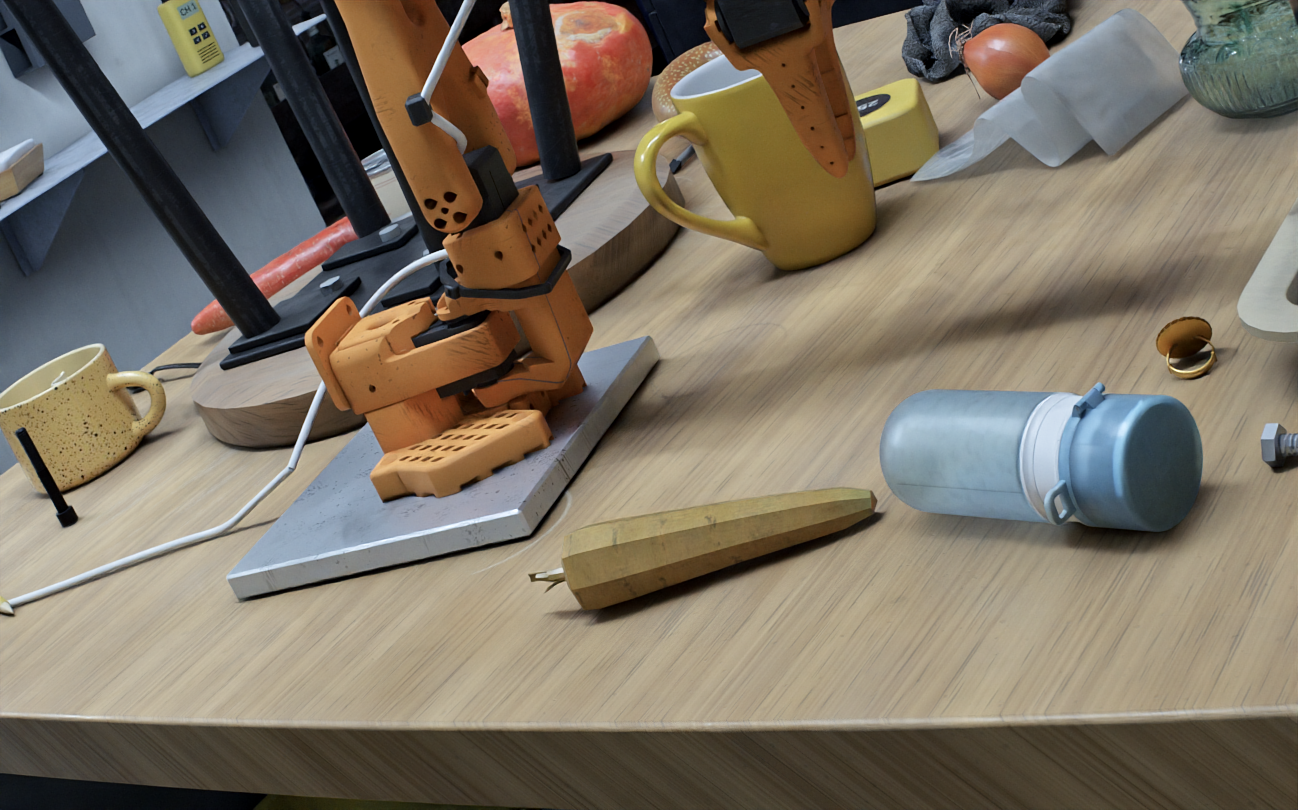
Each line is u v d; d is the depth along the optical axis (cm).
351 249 129.6
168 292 278.1
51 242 254.9
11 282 257.5
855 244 102.2
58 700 91.2
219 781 83.9
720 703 65.6
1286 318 66.3
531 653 75.0
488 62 148.6
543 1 121.8
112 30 274.4
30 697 93.2
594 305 111.3
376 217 131.2
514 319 108.6
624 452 89.9
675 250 115.6
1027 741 57.4
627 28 149.9
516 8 121.6
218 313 143.3
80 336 265.5
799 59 79.8
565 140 123.7
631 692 68.9
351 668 80.7
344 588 89.1
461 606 81.8
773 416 86.4
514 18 122.1
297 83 129.3
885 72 133.6
